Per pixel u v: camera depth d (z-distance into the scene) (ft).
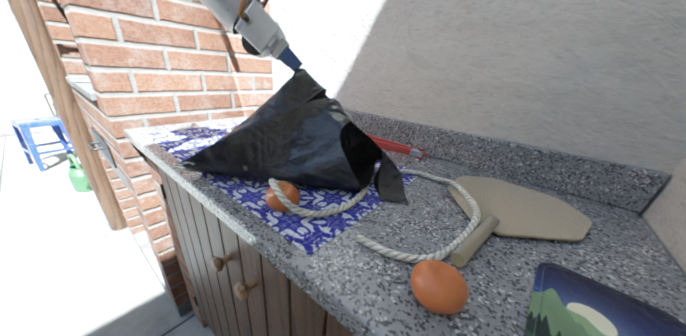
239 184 1.403
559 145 1.626
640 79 1.327
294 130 1.353
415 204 1.341
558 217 1.279
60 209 5.668
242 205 1.207
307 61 2.846
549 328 0.706
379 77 2.319
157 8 2.180
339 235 1.044
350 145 1.557
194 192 1.378
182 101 2.587
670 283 0.922
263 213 1.151
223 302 2.194
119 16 2.015
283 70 3.162
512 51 1.636
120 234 4.998
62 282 3.915
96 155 4.389
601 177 1.493
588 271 0.950
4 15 8.794
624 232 1.231
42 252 4.453
